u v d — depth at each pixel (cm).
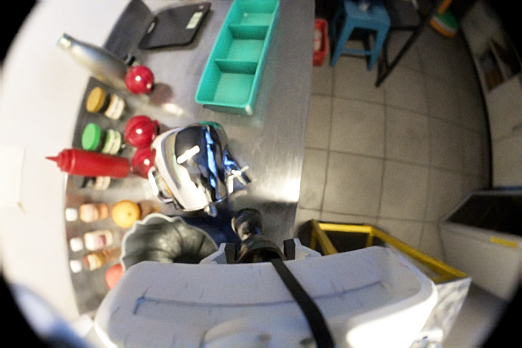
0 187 13.1
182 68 39.1
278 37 35.8
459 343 28.9
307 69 34.0
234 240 33.3
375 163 108.6
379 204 105.9
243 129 35.0
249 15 37.4
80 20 24.9
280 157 33.4
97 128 31.2
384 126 109.4
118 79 33.2
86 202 38.6
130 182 38.6
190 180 23.4
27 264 18.0
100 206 37.4
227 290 8.9
